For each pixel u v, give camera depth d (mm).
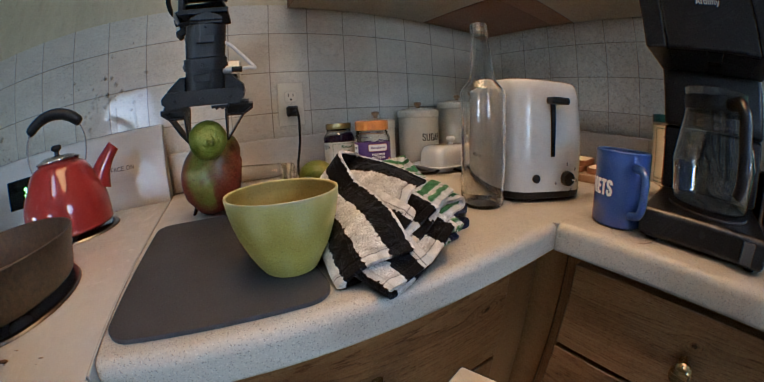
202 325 182
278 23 699
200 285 236
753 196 178
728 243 157
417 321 300
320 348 207
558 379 381
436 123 827
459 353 355
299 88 766
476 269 273
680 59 210
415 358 314
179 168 646
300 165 796
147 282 236
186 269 265
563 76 817
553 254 404
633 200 278
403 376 312
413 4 729
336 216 283
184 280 244
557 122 401
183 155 645
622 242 266
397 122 936
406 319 242
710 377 151
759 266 114
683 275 191
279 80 740
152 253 302
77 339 146
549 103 382
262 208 207
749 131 114
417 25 894
